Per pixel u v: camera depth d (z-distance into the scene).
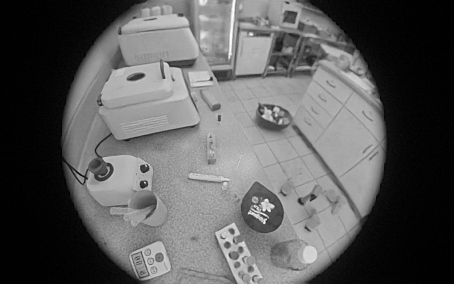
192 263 0.296
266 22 2.147
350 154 1.170
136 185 0.336
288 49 2.484
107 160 0.343
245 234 0.344
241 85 2.558
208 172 0.448
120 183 0.310
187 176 0.435
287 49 2.481
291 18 2.267
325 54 1.998
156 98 0.418
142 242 0.313
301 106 1.652
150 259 0.278
